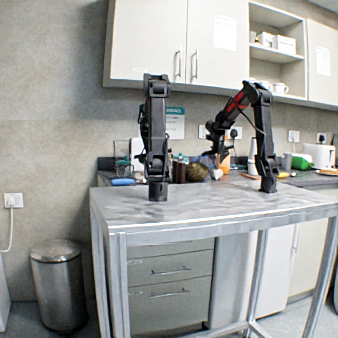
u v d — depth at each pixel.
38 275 1.381
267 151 1.066
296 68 1.931
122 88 1.739
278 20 1.879
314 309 1.014
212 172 1.501
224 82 1.621
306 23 1.797
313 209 0.888
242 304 1.540
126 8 1.364
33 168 1.615
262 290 1.577
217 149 1.380
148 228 0.684
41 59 1.535
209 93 1.922
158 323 1.400
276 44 1.844
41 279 1.378
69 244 1.529
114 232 0.654
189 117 1.921
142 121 1.164
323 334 1.434
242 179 1.541
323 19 2.245
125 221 0.695
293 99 1.907
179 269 1.393
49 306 1.398
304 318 1.623
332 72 1.928
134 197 0.943
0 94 1.478
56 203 1.694
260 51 1.797
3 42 1.429
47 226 1.690
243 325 1.421
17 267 1.645
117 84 1.597
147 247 1.317
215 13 1.539
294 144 2.277
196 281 1.440
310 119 2.309
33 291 1.700
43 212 1.671
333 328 1.476
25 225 1.638
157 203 0.878
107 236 0.674
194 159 1.878
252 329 1.402
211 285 1.486
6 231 1.597
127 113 1.774
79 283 1.489
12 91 1.503
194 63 1.542
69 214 1.731
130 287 1.315
